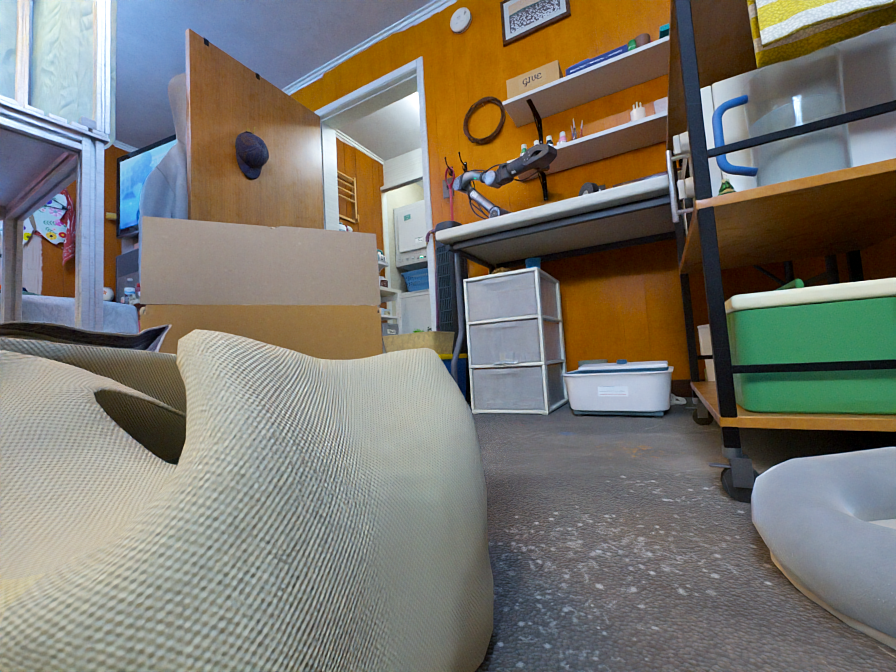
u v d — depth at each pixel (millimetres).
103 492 217
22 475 211
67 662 124
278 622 142
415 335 1619
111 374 357
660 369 1436
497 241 1488
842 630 292
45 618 127
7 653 125
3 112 910
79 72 1244
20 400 245
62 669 124
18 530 182
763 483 394
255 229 738
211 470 151
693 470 681
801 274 1385
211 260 696
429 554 217
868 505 381
